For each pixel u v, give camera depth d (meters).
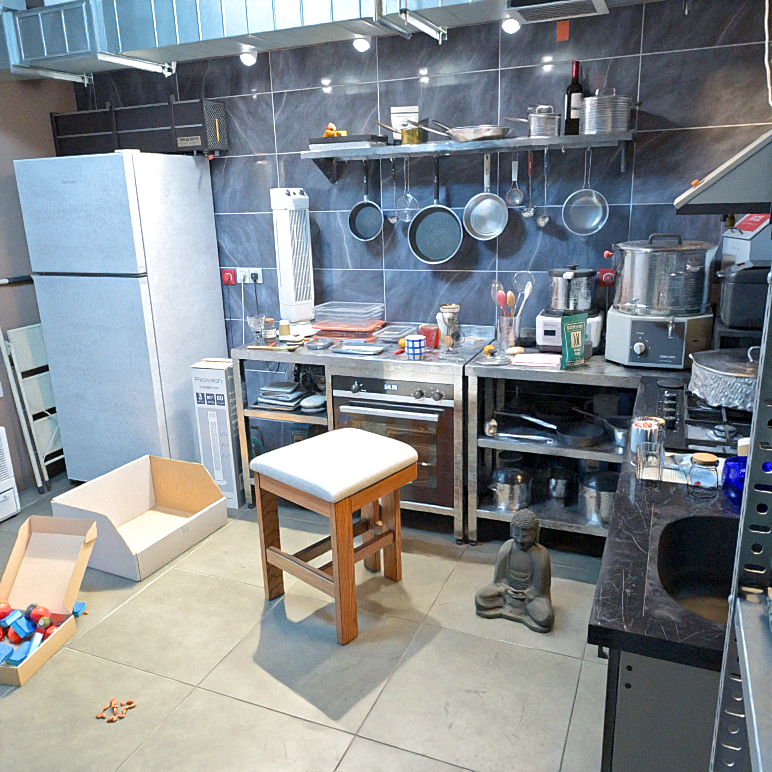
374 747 2.039
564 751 2.004
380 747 2.038
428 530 3.327
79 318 3.599
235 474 3.576
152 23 2.718
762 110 2.761
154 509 3.644
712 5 2.733
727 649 0.787
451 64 3.184
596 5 2.218
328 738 2.079
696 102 2.843
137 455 3.701
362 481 2.428
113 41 2.811
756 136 2.792
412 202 3.356
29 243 3.596
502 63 3.096
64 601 2.579
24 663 2.358
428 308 3.552
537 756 1.987
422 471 3.344
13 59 3.029
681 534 1.527
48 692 2.315
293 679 2.337
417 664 2.389
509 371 2.857
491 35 3.083
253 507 3.627
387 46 3.277
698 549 1.542
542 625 2.529
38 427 3.882
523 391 3.470
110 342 3.558
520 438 2.997
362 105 3.402
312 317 3.679
